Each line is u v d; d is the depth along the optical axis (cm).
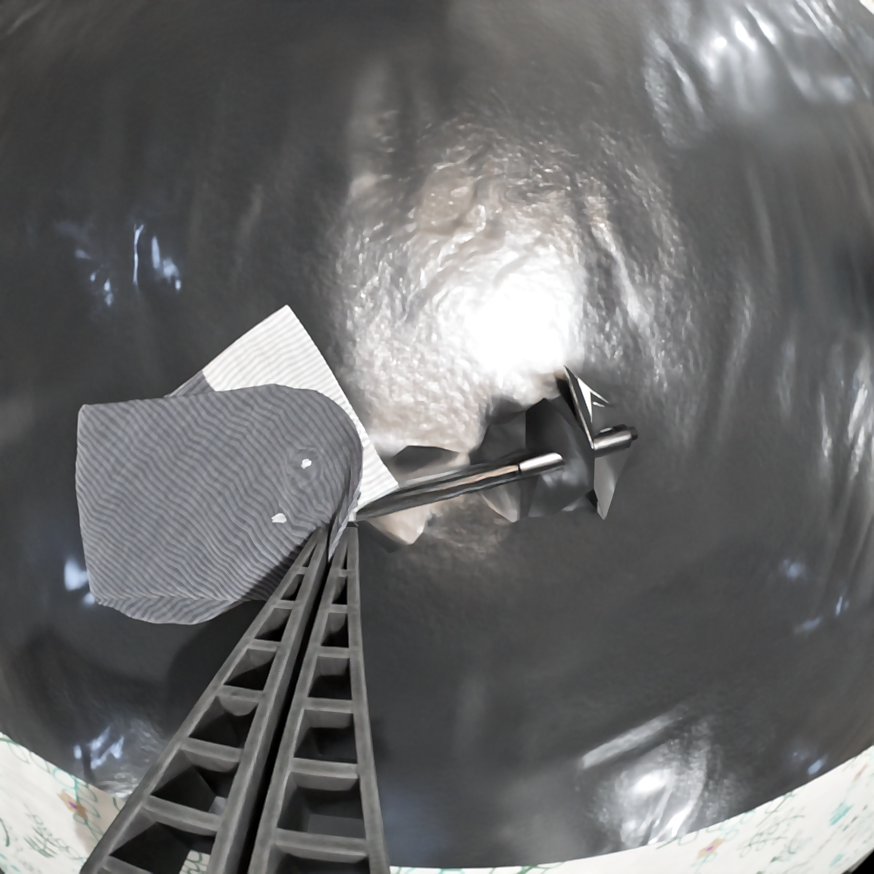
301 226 14.1
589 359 14.7
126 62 13.1
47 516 14.2
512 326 14.6
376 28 13.6
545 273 14.5
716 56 14.2
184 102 13.5
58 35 12.5
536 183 14.3
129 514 13.2
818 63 14.4
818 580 15.9
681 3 13.9
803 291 15.0
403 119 14.0
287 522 12.6
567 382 14.5
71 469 14.2
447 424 14.7
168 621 14.5
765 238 14.8
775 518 15.5
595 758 15.8
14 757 14.9
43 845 15.4
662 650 15.6
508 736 15.5
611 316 14.7
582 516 15.0
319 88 13.7
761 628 15.9
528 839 16.1
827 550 15.9
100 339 13.9
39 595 14.4
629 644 15.5
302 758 6.1
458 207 14.3
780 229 14.8
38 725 14.7
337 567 10.7
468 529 14.9
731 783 16.7
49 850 15.5
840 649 16.5
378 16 13.6
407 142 14.0
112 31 12.8
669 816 16.5
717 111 14.4
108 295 13.9
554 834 16.1
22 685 14.5
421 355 14.5
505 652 15.2
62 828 15.3
